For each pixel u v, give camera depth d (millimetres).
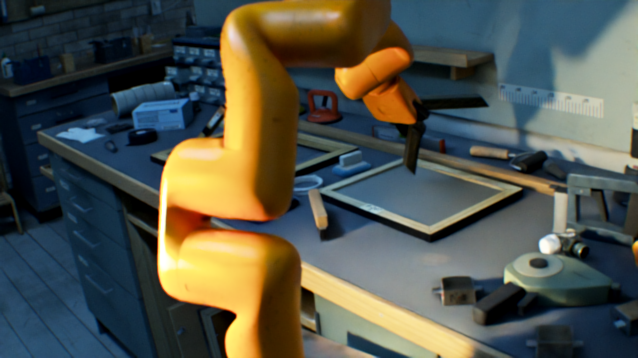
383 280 1158
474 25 1684
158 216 1977
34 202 3919
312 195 1398
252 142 758
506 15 1598
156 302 2158
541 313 1003
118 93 2432
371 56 1137
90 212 2234
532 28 1552
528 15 1548
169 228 799
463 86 1777
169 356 2234
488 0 1625
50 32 4273
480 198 1410
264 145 759
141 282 2107
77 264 2594
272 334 779
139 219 1968
